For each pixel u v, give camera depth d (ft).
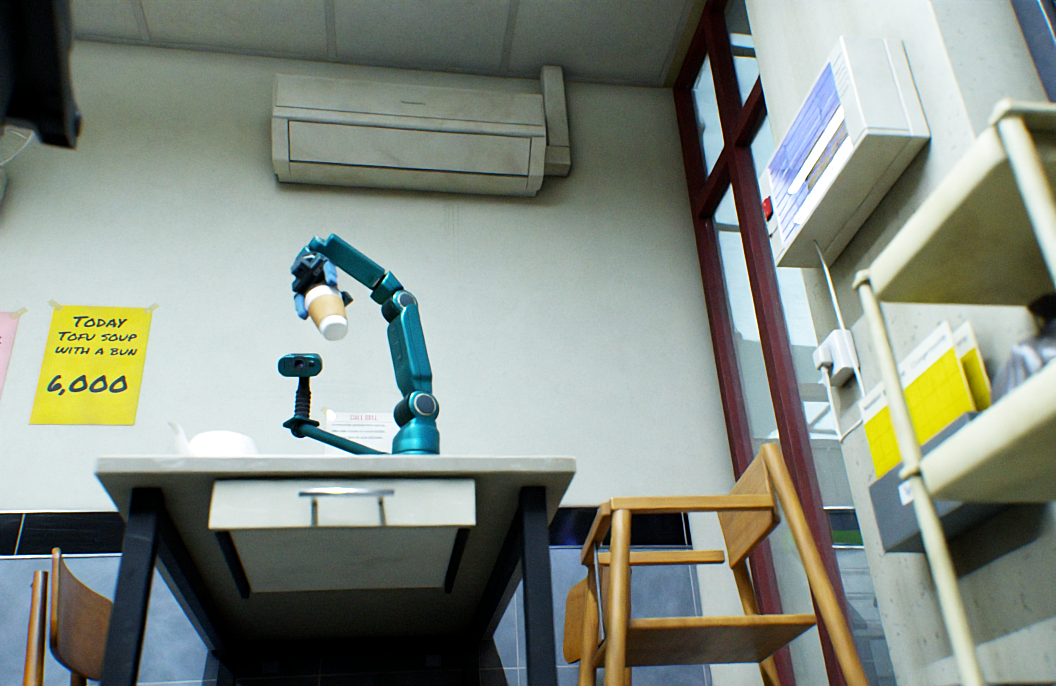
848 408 6.188
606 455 9.440
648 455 9.511
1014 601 4.595
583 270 10.465
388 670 8.159
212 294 9.628
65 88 3.754
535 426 9.472
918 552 5.228
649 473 9.419
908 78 5.553
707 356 10.176
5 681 7.716
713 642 5.561
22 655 7.819
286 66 11.177
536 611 4.784
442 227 10.448
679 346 10.183
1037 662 4.438
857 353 6.091
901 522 5.036
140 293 9.515
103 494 8.534
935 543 3.773
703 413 9.836
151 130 10.457
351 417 9.216
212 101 10.771
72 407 8.861
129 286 9.533
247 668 8.007
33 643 6.247
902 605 5.535
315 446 9.028
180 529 5.368
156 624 8.067
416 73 11.442
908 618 5.473
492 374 9.677
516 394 9.610
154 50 10.981
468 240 10.420
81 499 8.487
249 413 9.088
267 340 9.478
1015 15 5.500
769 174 6.598
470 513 4.824
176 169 10.270
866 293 4.319
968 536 4.944
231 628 7.415
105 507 8.483
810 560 5.325
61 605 6.478
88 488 8.540
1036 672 4.444
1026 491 3.764
